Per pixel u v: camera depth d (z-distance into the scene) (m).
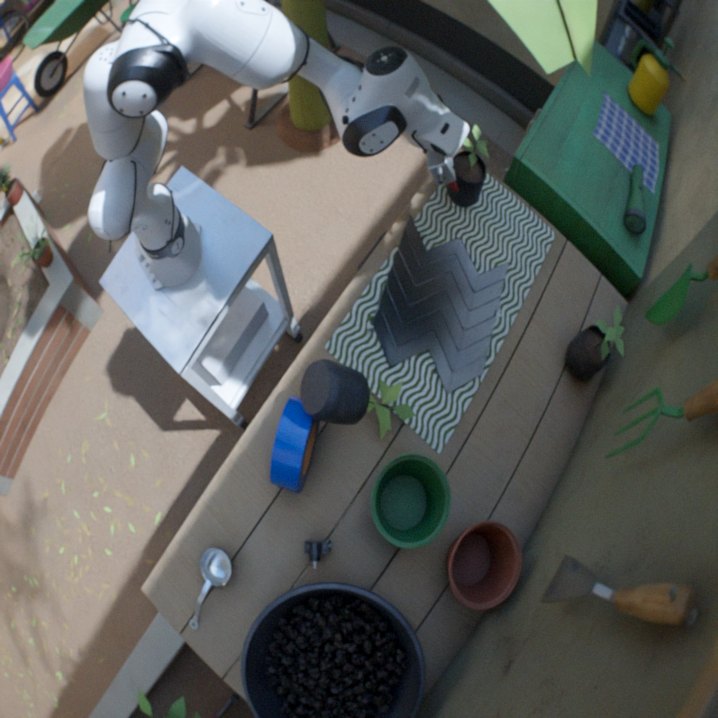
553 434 0.792
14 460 1.472
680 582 0.257
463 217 0.915
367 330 0.844
